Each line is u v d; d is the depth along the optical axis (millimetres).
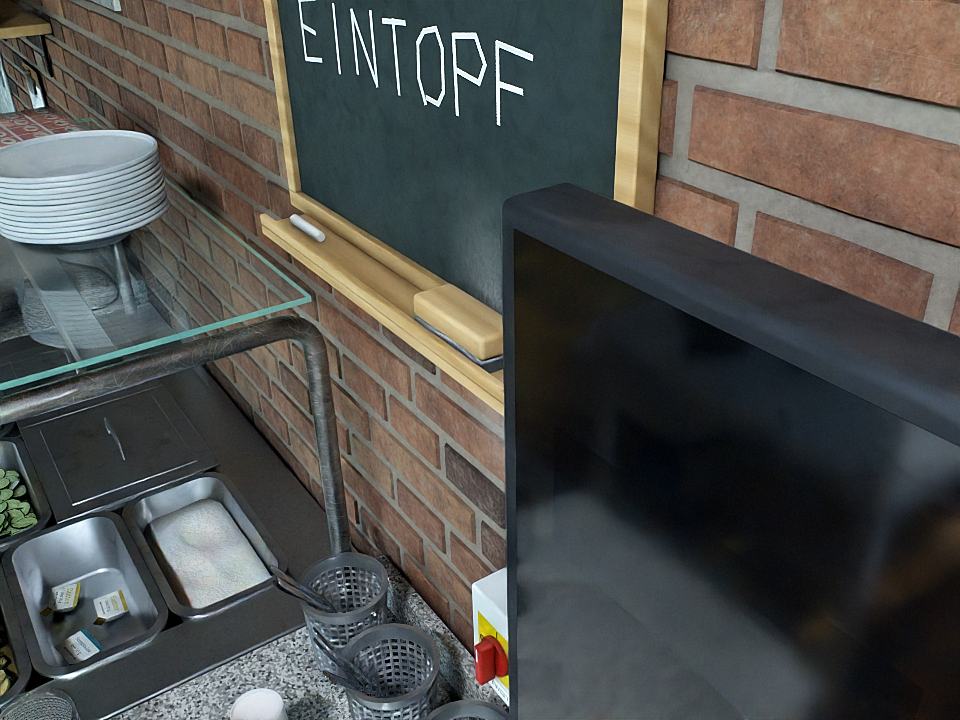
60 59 2187
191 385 1775
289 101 1024
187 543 1429
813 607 331
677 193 570
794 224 504
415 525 1132
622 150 570
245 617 1226
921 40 410
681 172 566
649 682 442
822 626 330
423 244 853
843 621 321
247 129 1208
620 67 550
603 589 452
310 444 1407
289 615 1227
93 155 1264
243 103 1189
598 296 384
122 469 1518
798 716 356
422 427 1013
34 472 1527
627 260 364
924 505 278
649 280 354
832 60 451
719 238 551
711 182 548
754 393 324
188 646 1183
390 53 798
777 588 344
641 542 412
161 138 1615
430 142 785
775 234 515
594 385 406
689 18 519
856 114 453
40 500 1458
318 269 929
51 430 1629
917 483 277
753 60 493
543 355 435
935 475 271
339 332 1146
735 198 535
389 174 869
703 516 369
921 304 452
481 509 946
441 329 757
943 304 444
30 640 1194
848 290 485
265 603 1248
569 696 520
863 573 306
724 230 546
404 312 829
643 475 396
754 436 331
